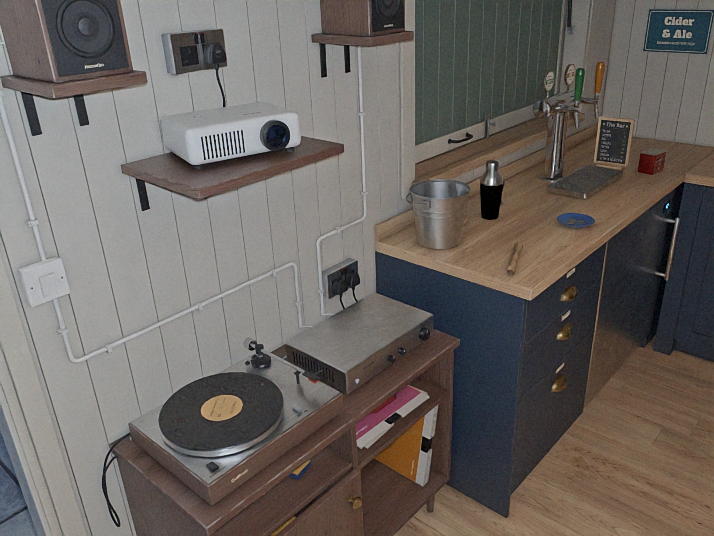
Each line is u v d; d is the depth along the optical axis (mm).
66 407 1473
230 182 1287
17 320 1322
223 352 1798
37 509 1485
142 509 1613
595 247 2137
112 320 1504
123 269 1491
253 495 1418
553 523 2202
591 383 2577
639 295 2777
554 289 2011
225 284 1738
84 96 1319
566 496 2310
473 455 2230
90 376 1502
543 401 2203
